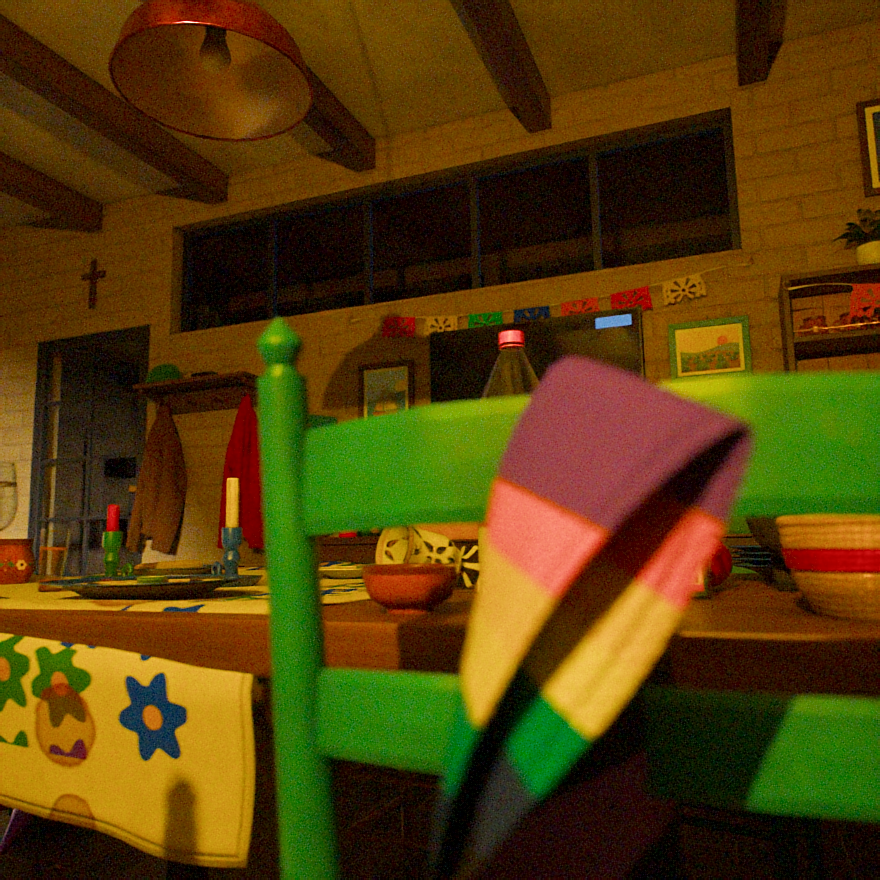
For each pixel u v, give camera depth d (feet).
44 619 2.594
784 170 10.155
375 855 6.585
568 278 11.115
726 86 10.580
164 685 2.361
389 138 12.573
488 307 11.533
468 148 12.004
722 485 0.790
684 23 9.964
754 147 10.346
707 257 10.396
